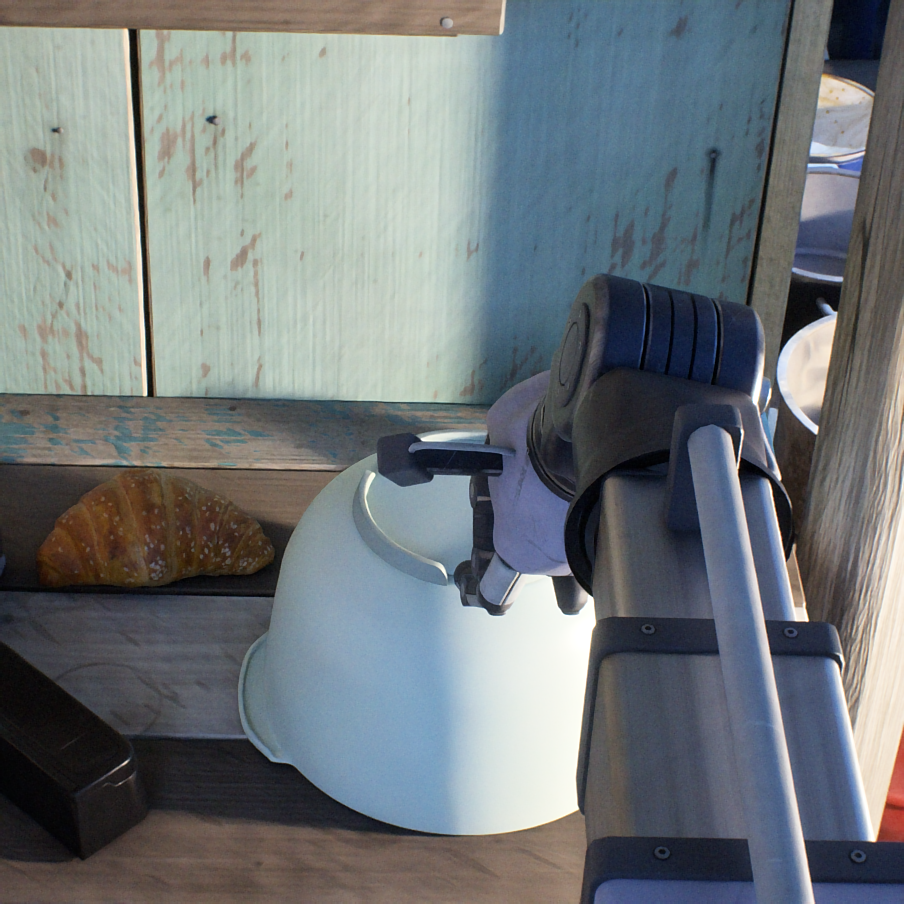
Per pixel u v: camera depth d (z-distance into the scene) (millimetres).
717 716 665
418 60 1327
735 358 845
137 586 1309
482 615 1120
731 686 627
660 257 1417
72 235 1400
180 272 1419
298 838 1169
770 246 1412
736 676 628
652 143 1364
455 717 1126
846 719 668
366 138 1360
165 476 1335
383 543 1136
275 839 1168
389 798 1163
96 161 1367
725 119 1355
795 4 1310
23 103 1341
